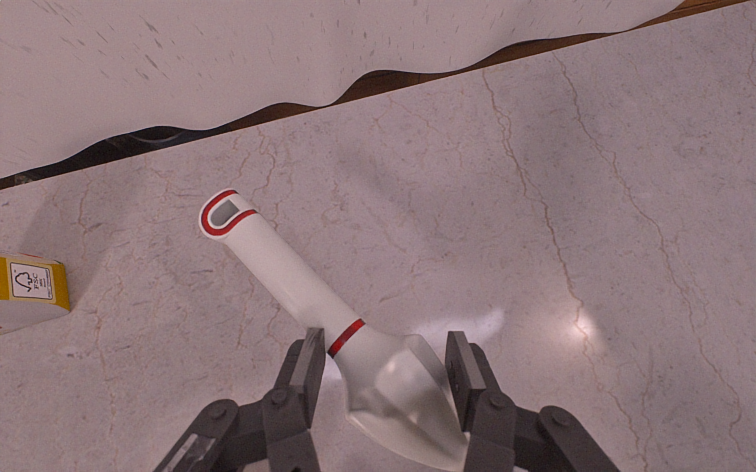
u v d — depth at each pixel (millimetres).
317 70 317
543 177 352
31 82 274
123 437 294
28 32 239
